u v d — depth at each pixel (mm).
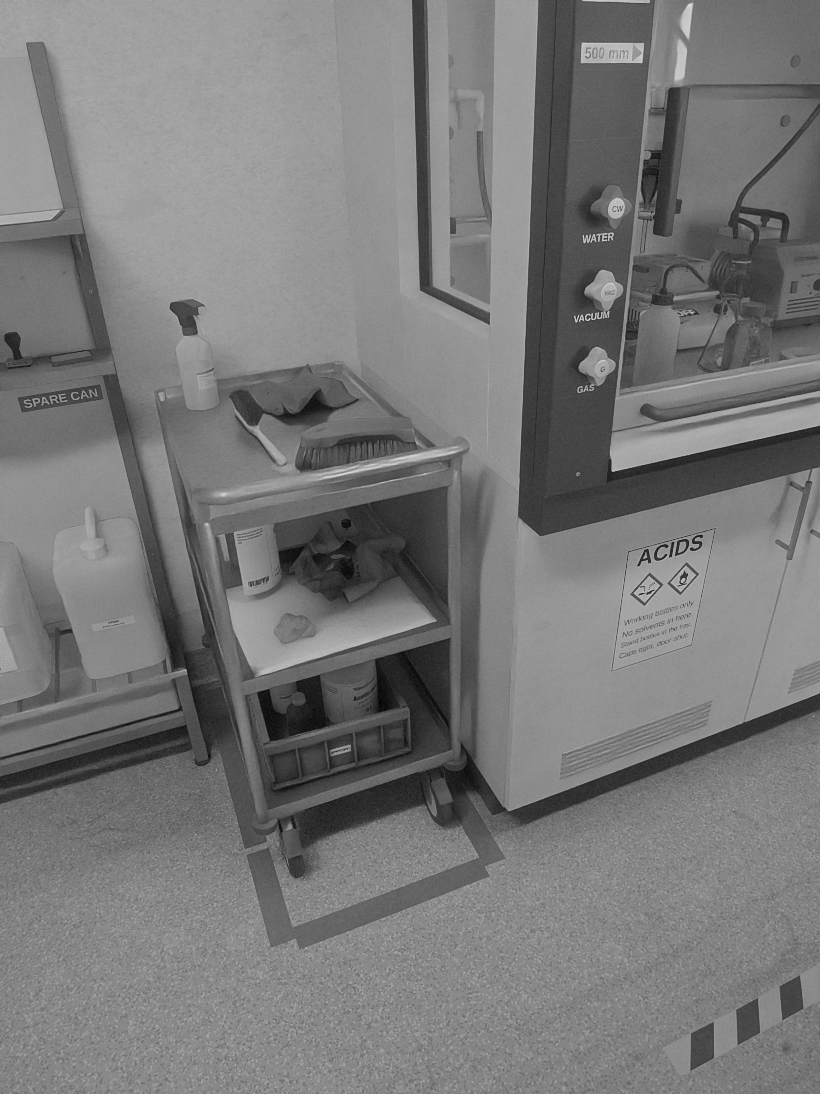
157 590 1885
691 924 1435
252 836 1650
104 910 1503
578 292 969
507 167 1002
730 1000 1306
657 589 1400
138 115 1424
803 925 1420
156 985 1368
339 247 1689
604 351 991
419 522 1671
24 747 1649
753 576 1495
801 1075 1194
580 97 848
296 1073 1232
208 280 1617
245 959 1408
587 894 1501
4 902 1522
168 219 1531
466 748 1714
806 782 1718
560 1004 1316
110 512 1763
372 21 1302
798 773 1742
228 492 1026
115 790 1774
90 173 1440
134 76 1391
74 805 1738
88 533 1586
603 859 1569
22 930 1467
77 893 1538
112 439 1685
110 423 1666
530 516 1169
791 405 1245
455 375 1315
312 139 1561
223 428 1480
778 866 1534
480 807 1699
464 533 1438
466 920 1463
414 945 1422
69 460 1670
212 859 1602
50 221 1208
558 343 994
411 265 1453
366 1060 1247
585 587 1325
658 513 1306
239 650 1389
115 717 1702
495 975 1366
